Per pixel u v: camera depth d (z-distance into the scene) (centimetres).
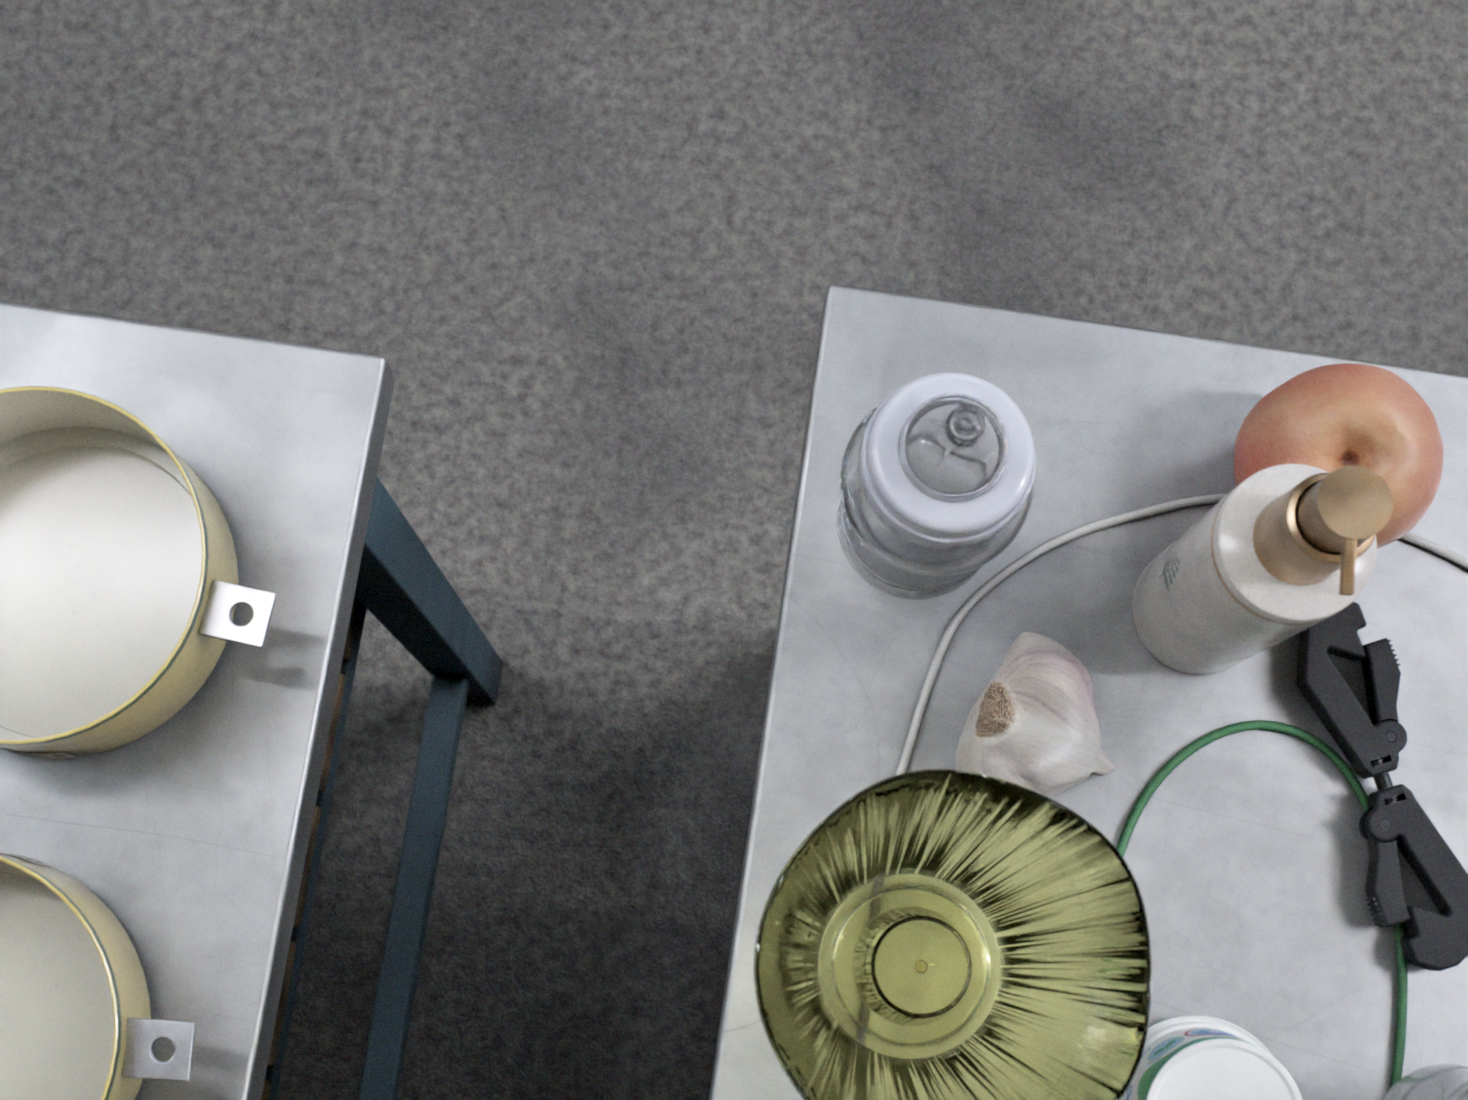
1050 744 76.7
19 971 79.6
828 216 171.1
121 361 85.1
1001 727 77.6
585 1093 156.0
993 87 173.6
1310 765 81.7
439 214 171.0
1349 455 77.5
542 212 171.1
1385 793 79.9
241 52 174.0
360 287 169.6
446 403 167.5
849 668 82.5
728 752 161.6
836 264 170.2
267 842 80.9
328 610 82.9
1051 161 172.2
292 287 169.6
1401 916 78.9
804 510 83.8
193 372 85.0
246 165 171.9
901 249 170.5
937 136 172.7
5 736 80.9
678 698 162.5
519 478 166.2
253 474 84.1
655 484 166.2
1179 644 78.4
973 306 85.8
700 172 171.9
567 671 162.9
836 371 85.1
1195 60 174.3
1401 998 79.4
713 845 160.0
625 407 167.5
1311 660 81.0
